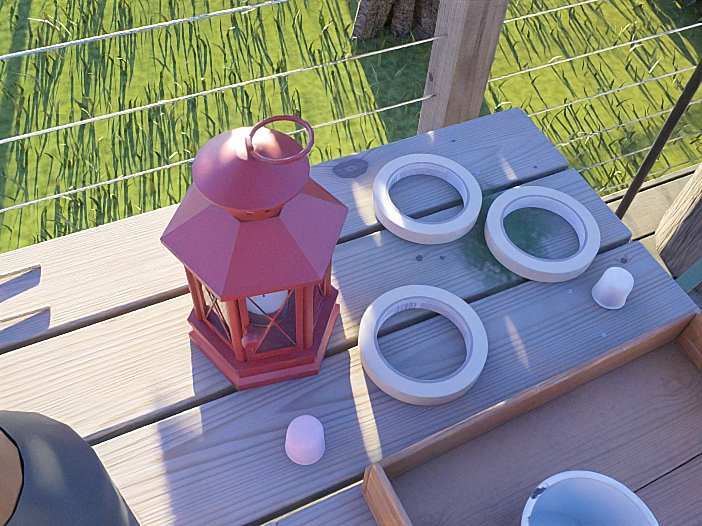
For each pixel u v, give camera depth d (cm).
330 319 54.7
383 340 55.2
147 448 48.7
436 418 51.3
